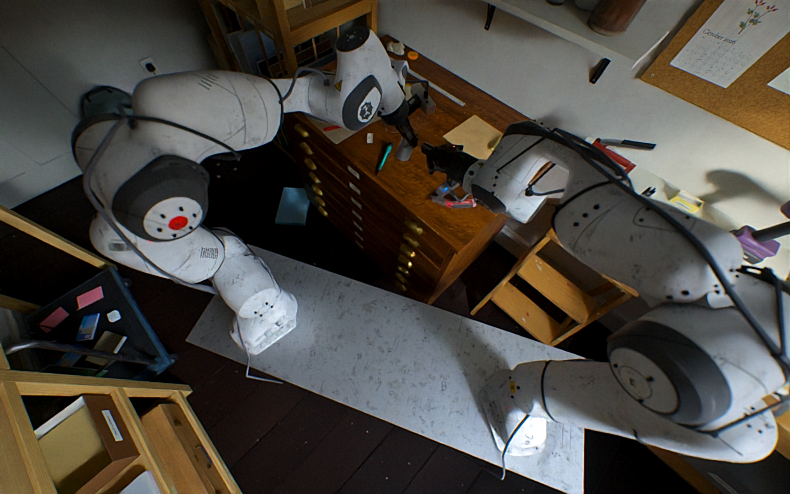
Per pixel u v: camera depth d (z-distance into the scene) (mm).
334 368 914
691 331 295
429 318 995
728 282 281
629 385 320
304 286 1036
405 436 1476
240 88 409
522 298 1610
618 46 821
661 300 350
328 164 1376
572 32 849
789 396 286
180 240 483
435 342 958
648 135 1055
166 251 465
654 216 330
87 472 908
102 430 933
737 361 274
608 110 1096
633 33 855
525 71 1223
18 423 710
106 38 1928
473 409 871
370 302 1015
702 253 288
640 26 875
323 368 913
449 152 773
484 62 1326
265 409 1515
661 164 1080
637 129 1067
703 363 275
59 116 1894
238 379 1576
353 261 1919
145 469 974
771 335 281
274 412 1509
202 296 1784
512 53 1217
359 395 881
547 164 1173
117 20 1910
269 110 442
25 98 1749
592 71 1059
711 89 867
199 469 1182
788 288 305
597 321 1775
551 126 1284
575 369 530
